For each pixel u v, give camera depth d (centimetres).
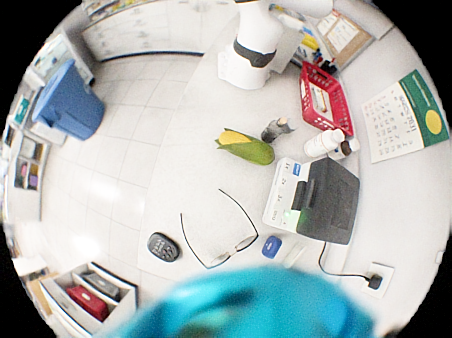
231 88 38.1
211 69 38.3
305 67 35.1
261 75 34.2
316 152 34.7
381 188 23.1
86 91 72.6
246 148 30.3
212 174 34.3
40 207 78.0
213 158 34.8
